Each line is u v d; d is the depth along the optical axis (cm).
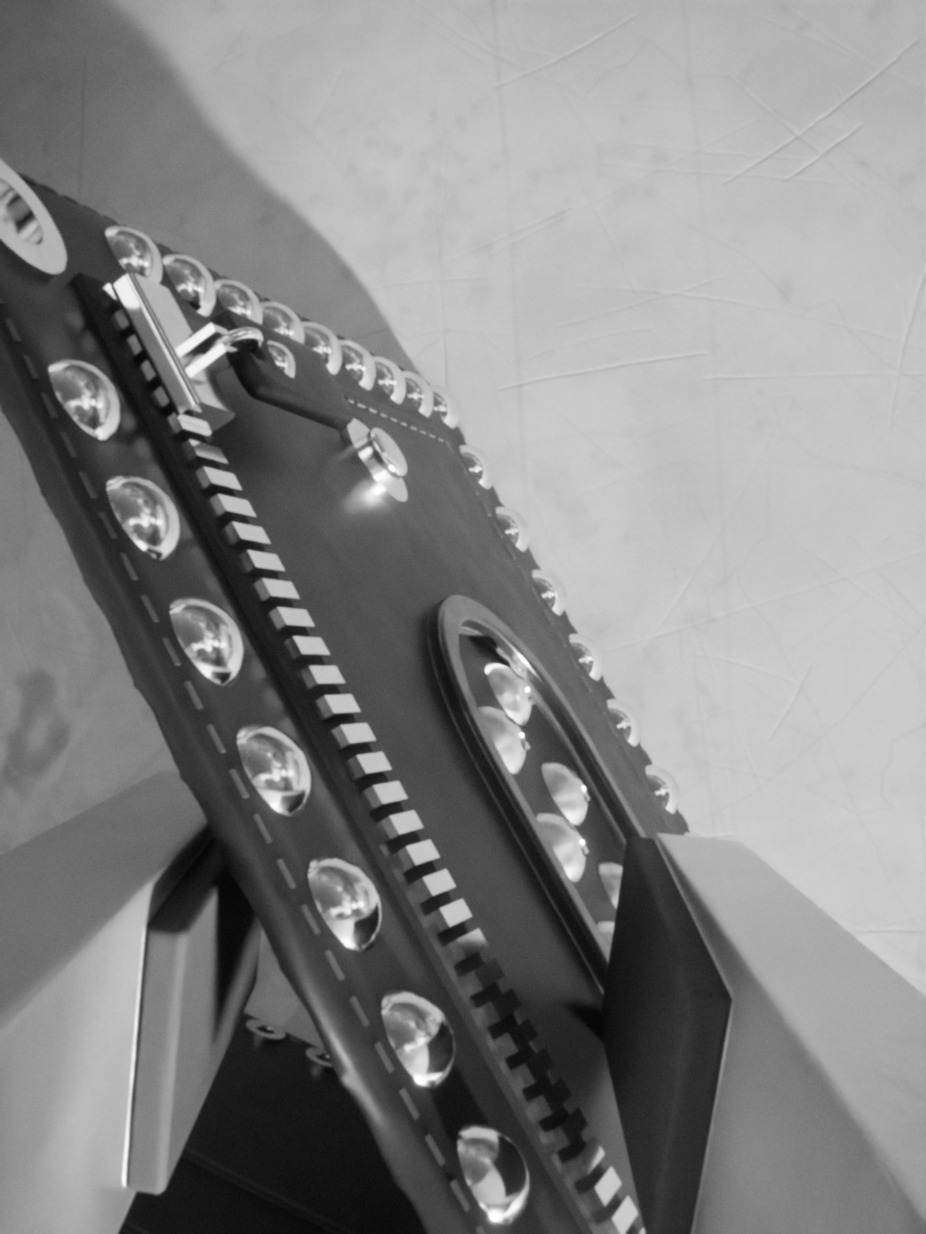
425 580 12.2
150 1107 6.9
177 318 9.5
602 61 16.7
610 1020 9.6
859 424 15.7
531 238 16.9
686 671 16.1
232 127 18.2
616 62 16.7
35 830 18.5
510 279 16.9
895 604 15.5
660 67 16.5
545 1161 8.1
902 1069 5.4
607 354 16.6
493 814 10.5
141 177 18.5
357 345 14.2
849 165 15.8
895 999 6.4
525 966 9.4
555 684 13.4
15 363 8.1
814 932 7.5
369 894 7.7
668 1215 7.0
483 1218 7.2
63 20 19.0
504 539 15.5
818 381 15.8
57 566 18.6
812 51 16.0
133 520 8.1
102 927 6.0
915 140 15.6
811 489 15.8
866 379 15.7
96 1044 6.0
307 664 9.1
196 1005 7.4
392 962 7.9
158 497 8.2
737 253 16.2
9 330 8.2
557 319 16.8
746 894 8.3
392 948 8.0
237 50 18.2
